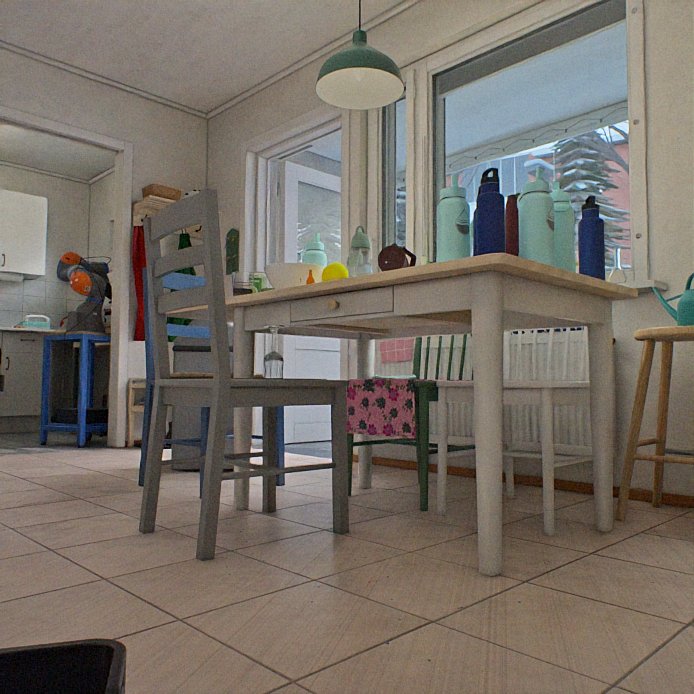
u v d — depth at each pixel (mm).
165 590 1335
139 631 1119
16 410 5293
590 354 1922
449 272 1495
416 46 3306
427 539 1774
